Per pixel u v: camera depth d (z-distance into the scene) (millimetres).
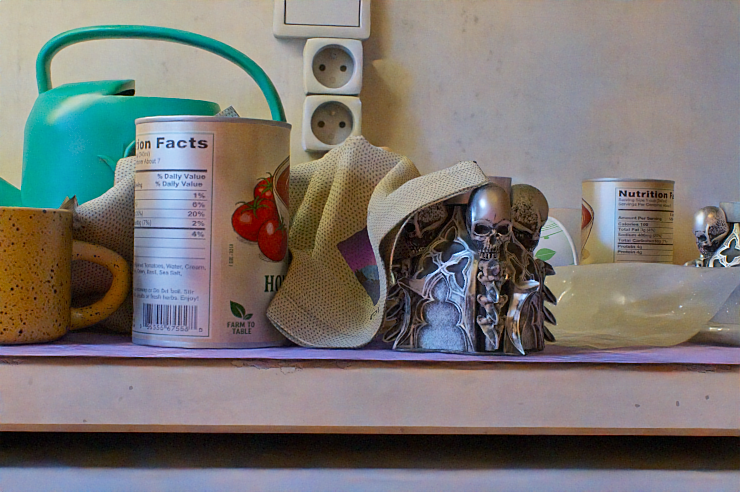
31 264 705
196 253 709
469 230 710
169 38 1204
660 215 1231
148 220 721
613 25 1344
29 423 660
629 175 1346
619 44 1344
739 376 696
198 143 709
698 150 1353
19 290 701
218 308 709
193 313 709
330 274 758
